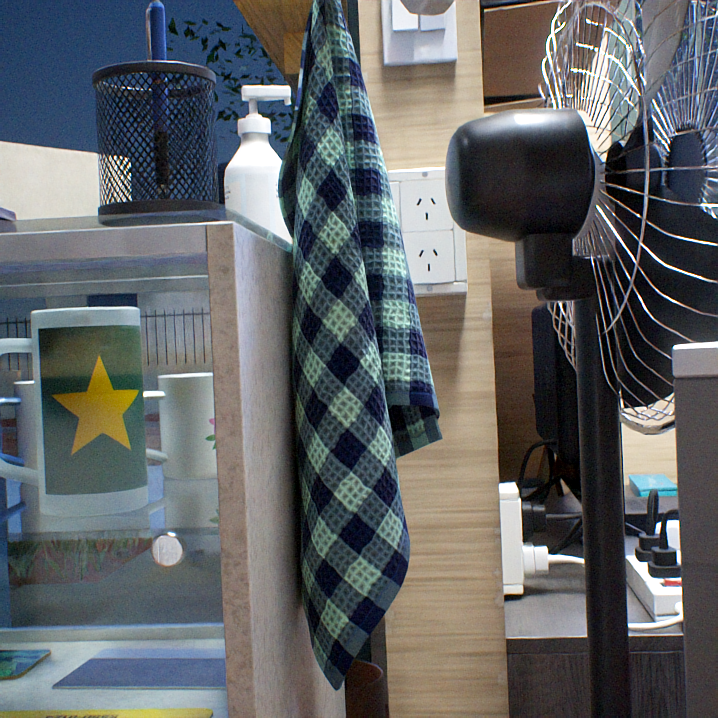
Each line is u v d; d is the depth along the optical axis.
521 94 2.069
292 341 0.911
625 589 0.907
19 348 0.872
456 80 1.143
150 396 1.054
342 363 0.860
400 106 1.149
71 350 0.842
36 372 0.859
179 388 1.051
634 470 2.414
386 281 0.910
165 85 0.729
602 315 0.882
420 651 1.156
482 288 1.145
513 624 1.250
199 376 1.048
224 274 0.710
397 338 0.903
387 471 0.865
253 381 0.754
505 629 1.231
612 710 0.900
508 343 2.433
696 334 0.818
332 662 0.866
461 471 1.150
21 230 1.038
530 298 2.427
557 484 2.219
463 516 1.150
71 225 1.079
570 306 1.092
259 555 0.749
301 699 0.905
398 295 0.910
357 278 0.872
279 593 0.822
